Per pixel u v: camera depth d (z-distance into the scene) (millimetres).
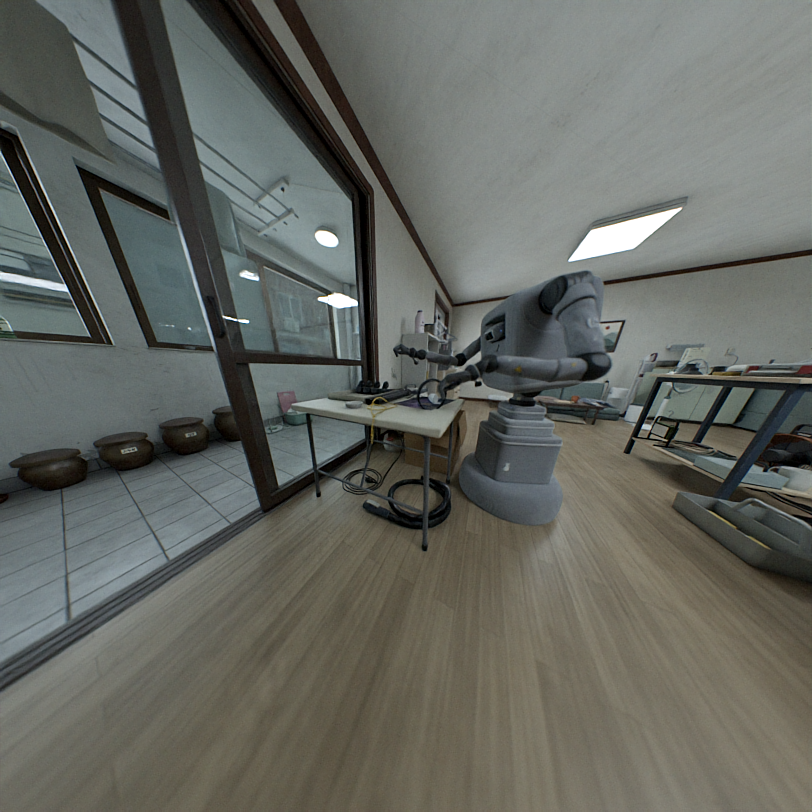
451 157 1214
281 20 705
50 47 629
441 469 1316
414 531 851
